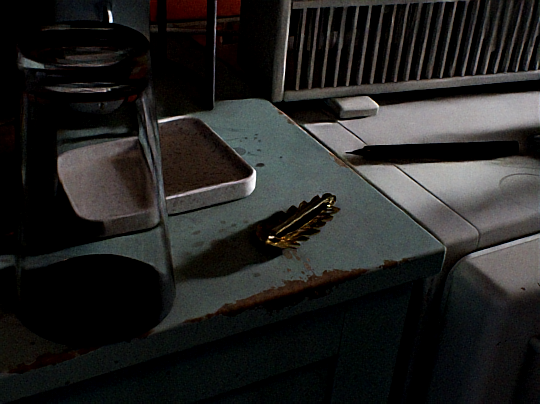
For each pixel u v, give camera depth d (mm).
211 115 650
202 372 470
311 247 495
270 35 677
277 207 533
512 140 697
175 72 723
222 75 725
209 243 491
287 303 458
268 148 606
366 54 788
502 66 774
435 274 564
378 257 491
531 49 770
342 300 481
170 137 602
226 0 866
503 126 721
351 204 544
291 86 704
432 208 586
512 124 726
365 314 519
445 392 575
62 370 399
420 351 603
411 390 625
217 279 460
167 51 767
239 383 492
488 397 557
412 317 593
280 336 488
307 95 704
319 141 669
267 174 571
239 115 654
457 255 564
